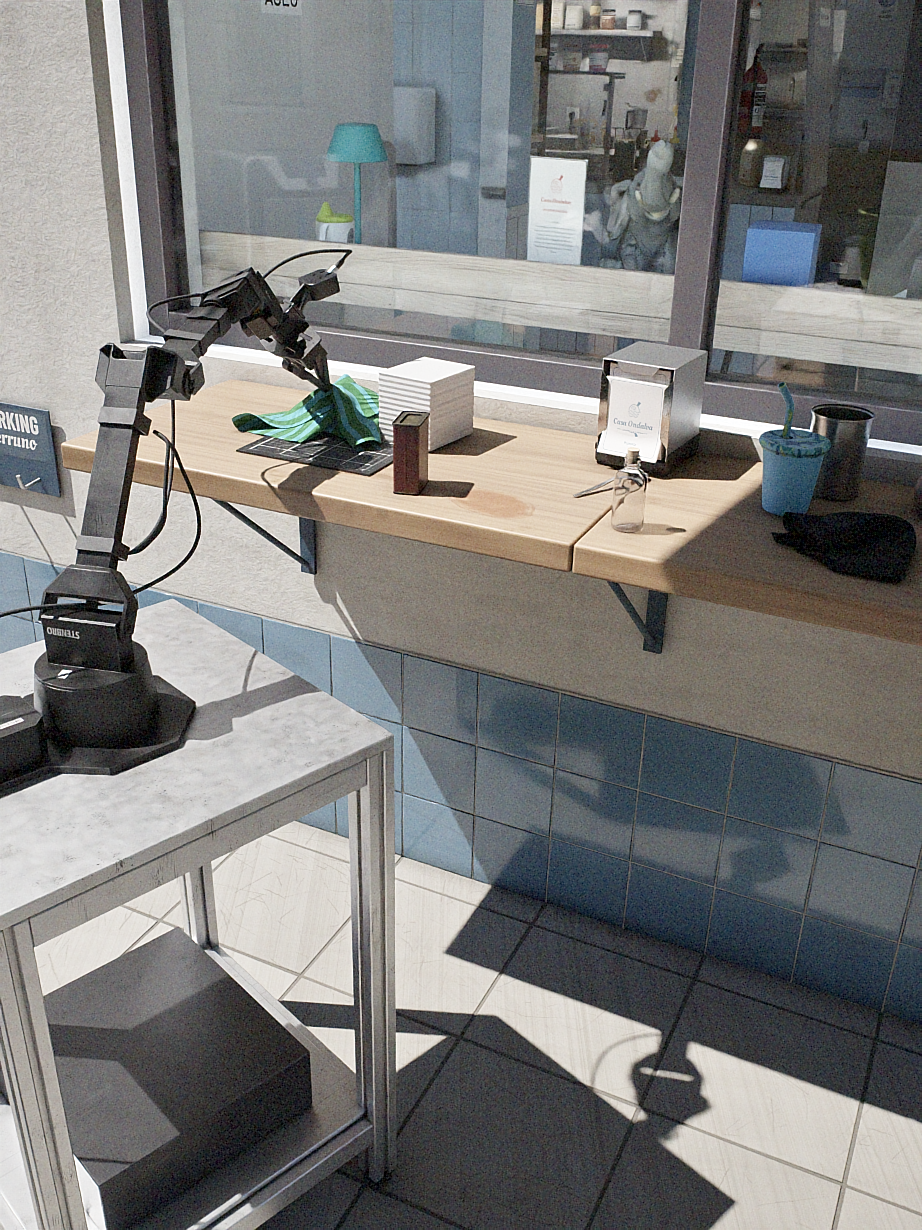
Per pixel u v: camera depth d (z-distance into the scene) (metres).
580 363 1.839
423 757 2.176
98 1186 1.342
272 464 1.616
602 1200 1.617
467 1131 1.718
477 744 2.107
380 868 1.394
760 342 1.864
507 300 2.031
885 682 1.720
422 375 1.656
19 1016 1.083
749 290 1.840
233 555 2.197
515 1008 1.942
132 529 2.289
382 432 1.703
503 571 1.942
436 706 2.114
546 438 1.746
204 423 1.785
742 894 1.976
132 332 2.140
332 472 1.590
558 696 1.986
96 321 2.123
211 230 2.260
